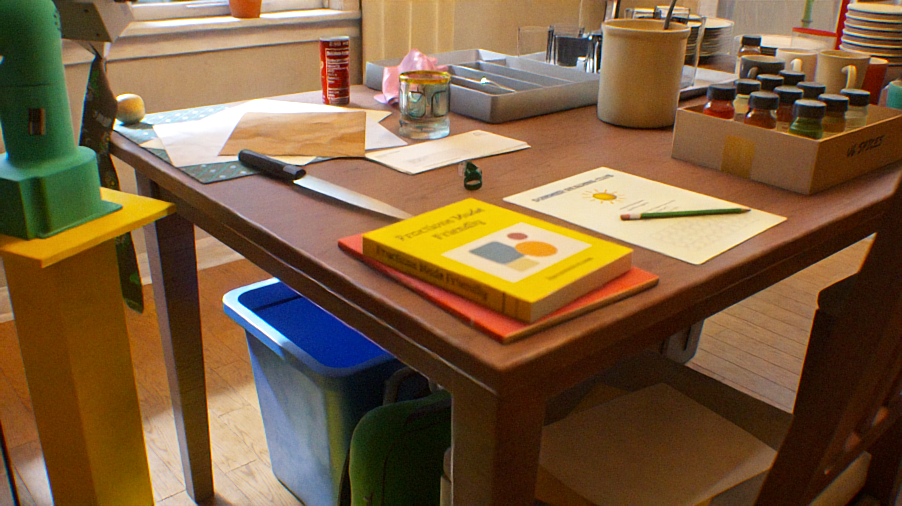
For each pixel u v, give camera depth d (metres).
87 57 2.211
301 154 1.196
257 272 2.625
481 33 3.133
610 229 0.964
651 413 1.127
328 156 1.198
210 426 1.854
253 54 2.545
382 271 0.836
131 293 1.345
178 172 1.123
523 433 0.817
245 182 1.091
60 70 0.985
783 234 0.969
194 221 1.263
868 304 0.612
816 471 0.681
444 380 0.853
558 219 0.994
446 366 0.844
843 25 3.104
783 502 0.710
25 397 1.936
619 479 0.994
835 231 1.034
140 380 2.021
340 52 1.470
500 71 1.694
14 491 1.071
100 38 1.189
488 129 1.383
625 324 0.772
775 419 1.126
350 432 1.407
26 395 1.944
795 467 0.693
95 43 1.223
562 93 1.503
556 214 1.006
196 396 1.534
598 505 0.950
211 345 2.190
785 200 1.085
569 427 1.091
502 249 0.825
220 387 2.003
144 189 1.365
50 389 1.112
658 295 0.806
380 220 0.975
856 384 0.634
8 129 0.979
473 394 0.800
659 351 2.045
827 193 1.118
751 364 2.175
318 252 0.881
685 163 1.230
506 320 0.732
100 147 1.275
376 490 1.220
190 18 2.440
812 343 1.570
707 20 2.161
